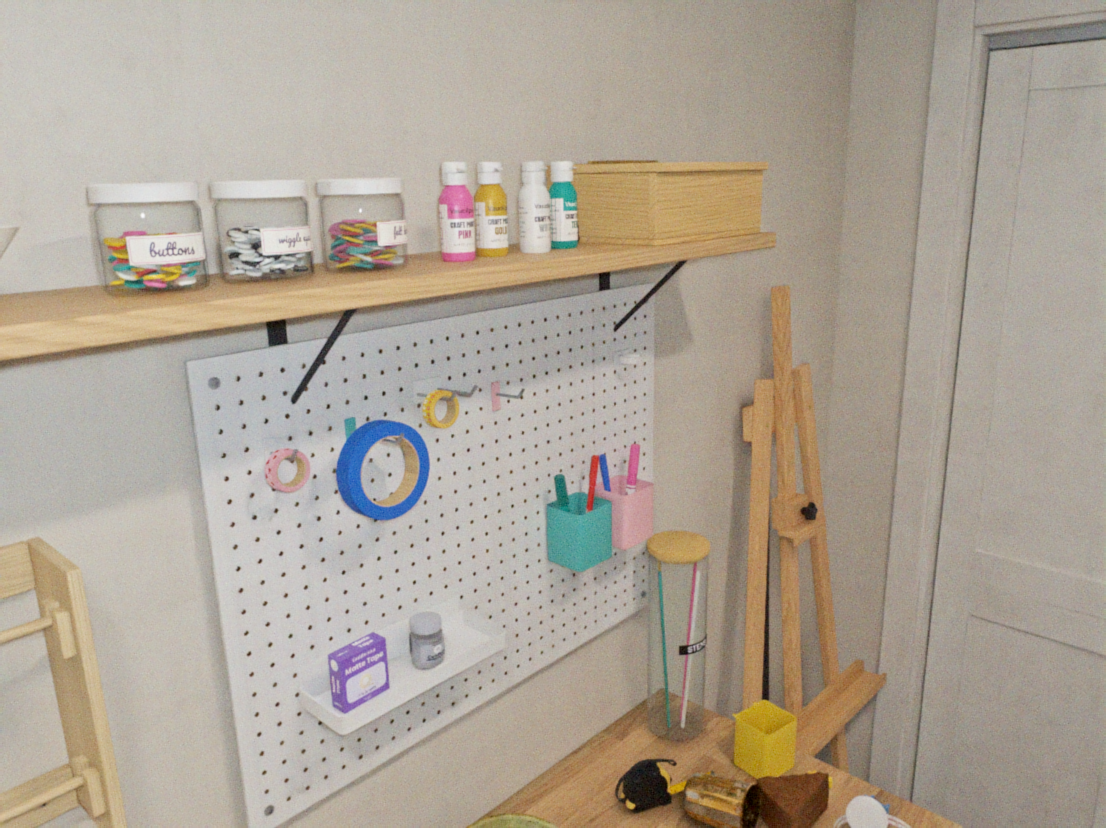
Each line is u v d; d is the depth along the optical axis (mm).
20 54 723
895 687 1992
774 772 1376
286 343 943
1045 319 1678
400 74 996
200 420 868
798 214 1723
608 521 1276
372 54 965
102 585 846
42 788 825
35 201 749
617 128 1285
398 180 839
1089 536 1705
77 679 763
